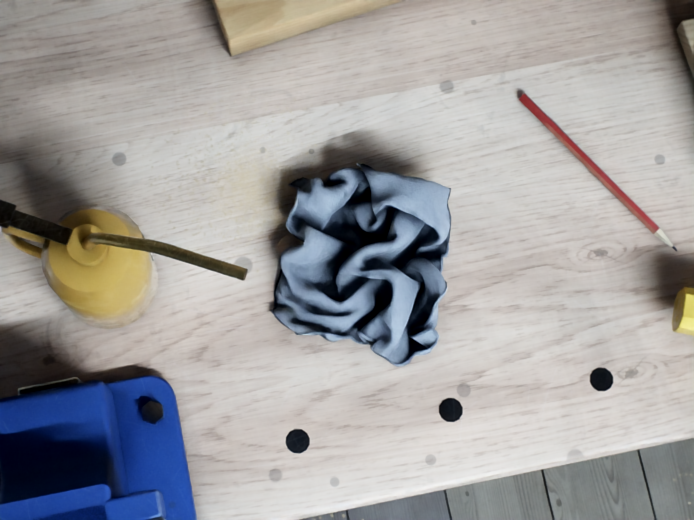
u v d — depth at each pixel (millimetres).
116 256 922
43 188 1040
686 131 1061
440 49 1074
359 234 1027
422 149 1053
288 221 1011
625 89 1069
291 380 1008
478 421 1004
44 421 925
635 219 1043
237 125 1055
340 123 1057
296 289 1005
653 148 1057
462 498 1880
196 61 1067
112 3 1077
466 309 1024
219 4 1044
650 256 1036
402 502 1878
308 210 1018
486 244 1036
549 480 1889
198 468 991
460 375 1012
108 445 921
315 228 1023
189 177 1044
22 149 1047
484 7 1083
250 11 1044
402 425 1002
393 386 1009
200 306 1020
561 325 1022
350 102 1061
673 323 994
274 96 1061
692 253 1038
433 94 1064
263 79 1065
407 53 1072
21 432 923
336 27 1076
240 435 998
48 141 1049
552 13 1083
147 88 1061
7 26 1071
